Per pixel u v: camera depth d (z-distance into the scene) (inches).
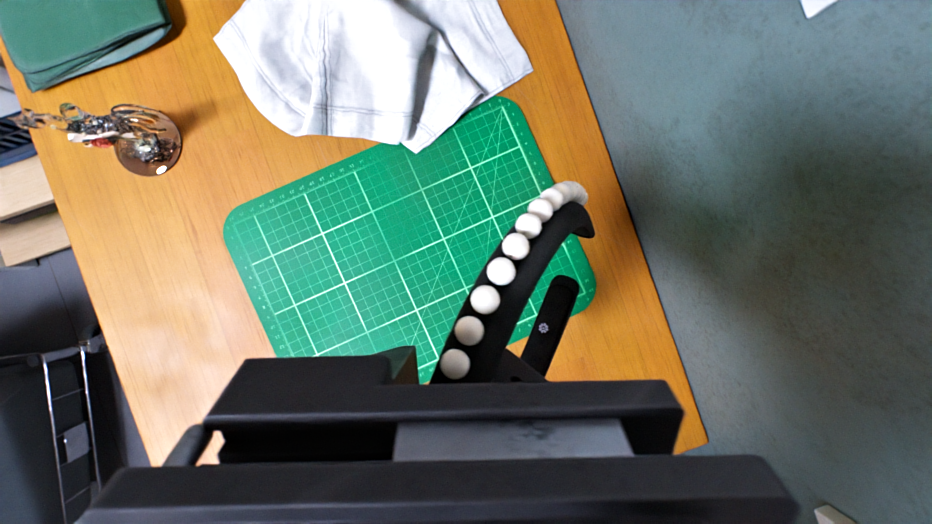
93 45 14.47
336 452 3.16
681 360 15.81
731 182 9.99
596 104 15.36
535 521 2.41
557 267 15.44
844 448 9.41
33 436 38.99
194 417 15.21
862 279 7.60
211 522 2.44
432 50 14.86
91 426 44.66
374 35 13.78
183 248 15.18
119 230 15.12
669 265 14.22
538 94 15.50
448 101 14.91
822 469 10.35
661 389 3.10
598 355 15.59
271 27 14.83
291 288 15.20
